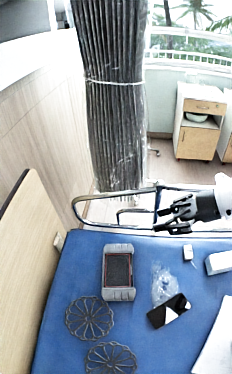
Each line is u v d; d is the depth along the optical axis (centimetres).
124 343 48.2
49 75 89.2
